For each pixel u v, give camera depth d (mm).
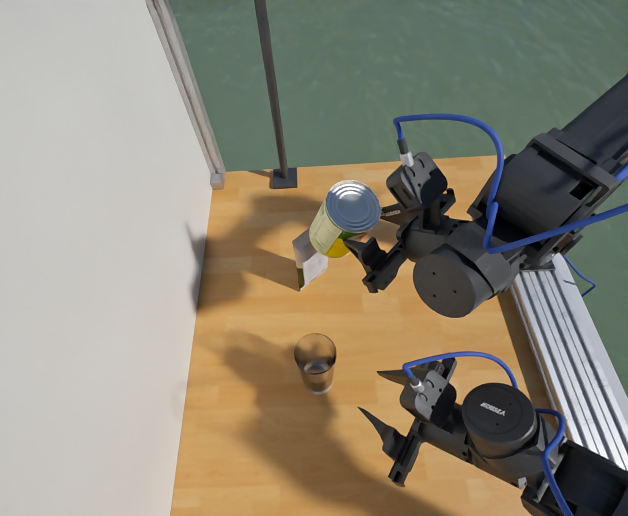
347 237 491
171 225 644
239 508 576
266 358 694
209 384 676
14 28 319
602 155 289
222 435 631
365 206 492
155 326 560
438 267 319
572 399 600
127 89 513
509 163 301
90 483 388
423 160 369
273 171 922
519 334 691
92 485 391
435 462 593
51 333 343
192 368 692
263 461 607
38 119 341
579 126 309
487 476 579
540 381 646
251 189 912
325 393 656
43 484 324
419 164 369
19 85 321
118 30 497
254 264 801
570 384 612
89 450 389
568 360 632
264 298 758
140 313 515
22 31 328
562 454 372
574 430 578
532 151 299
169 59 666
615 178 273
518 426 329
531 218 298
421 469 589
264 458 609
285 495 581
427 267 329
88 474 385
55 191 358
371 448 608
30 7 339
